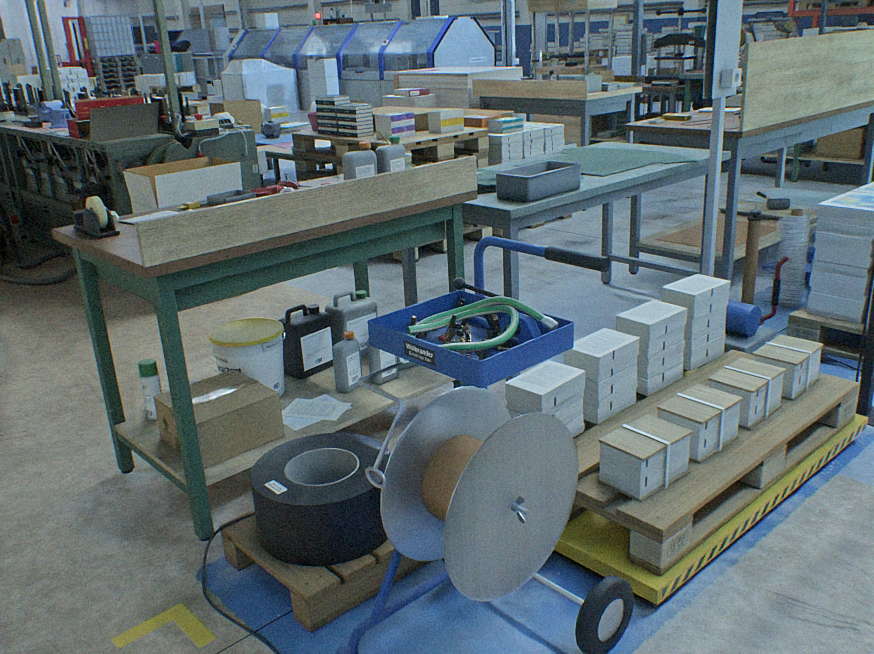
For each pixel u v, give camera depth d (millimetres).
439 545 2006
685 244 4728
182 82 14691
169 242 2196
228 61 14884
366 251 2767
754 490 2453
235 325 3043
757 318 3356
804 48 4362
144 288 2442
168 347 2307
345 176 2681
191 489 2474
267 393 2686
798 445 2689
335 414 2870
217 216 2274
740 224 5099
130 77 23804
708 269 3873
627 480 2221
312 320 3158
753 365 2678
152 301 2423
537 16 9663
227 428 2580
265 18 14493
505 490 1814
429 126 5508
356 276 3497
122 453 2925
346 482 2230
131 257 2273
